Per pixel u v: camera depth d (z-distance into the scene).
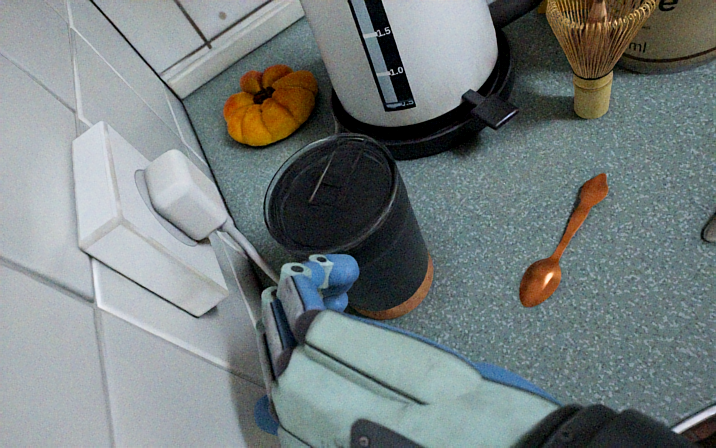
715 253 0.282
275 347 0.153
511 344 0.298
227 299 0.315
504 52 0.417
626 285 0.291
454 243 0.353
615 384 0.264
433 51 0.342
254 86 0.503
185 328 0.234
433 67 0.351
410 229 0.278
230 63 0.608
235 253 0.403
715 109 0.334
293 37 0.596
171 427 0.172
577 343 0.284
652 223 0.306
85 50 0.366
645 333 0.272
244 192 0.470
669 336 0.267
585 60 0.327
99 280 0.190
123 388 0.161
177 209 0.226
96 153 0.220
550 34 0.435
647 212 0.311
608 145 0.350
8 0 0.293
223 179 0.493
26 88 0.235
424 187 0.391
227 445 0.200
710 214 0.295
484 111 0.359
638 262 0.296
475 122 0.389
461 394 0.118
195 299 0.239
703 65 0.357
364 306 0.316
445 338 0.316
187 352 0.220
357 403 0.129
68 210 0.200
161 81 0.586
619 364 0.269
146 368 0.182
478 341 0.307
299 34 0.595
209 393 0.215
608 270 0.300
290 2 0.592
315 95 0.502
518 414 0.111
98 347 0.163
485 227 0.350
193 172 0.237
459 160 0.393
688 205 0.303
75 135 0.254
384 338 0.130
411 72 0.351
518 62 0.430
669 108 0.347
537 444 0.103
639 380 0.261
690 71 0.358
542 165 0.361
